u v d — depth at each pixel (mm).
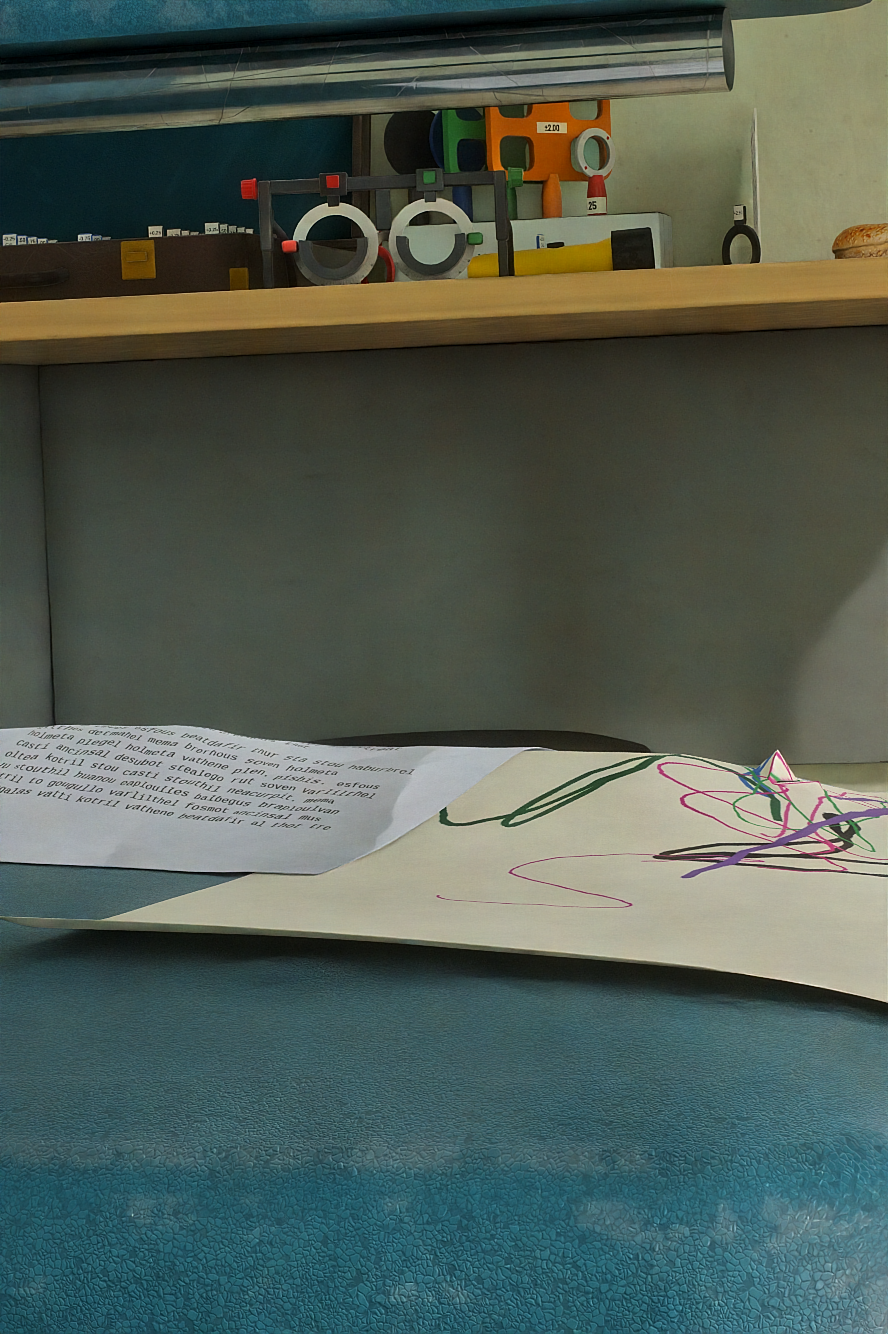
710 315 2210
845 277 2036
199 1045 581
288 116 1067
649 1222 507
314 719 2680
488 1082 545
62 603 2723
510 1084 543
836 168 2591
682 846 762
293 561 2675
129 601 2710
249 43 1065
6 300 2310
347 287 2109
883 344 2555
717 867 745
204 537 2691
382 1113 538
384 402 2649
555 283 2078
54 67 1077
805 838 773
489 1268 510
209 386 2682
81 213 2640
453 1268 512
